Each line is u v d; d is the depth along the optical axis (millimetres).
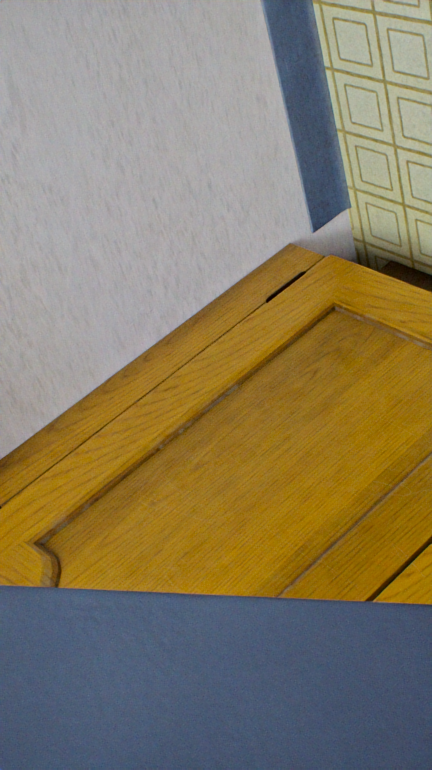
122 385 1209
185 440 1100
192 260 1250
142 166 1157
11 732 54
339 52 1240
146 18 1096
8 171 1052
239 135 1232
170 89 1146
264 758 54
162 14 1107
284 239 1338
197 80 1166
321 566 931
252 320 1207
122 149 1132
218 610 61
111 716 55
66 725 54
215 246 1266
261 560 962
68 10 1035
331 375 1123
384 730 55
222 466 1060
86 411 1190
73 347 1179
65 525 1048
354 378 1112
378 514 960
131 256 1189
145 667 57
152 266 1214
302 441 1061
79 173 1107
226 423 1105
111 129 1114
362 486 1000
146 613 60
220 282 1292
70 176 1101
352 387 1103
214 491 1038
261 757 54
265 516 1000
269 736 54
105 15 1064
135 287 1208
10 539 1039
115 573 989
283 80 1242
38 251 1107
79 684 56
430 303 1160
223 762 53
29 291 1117
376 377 1106
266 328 1191
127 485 1071
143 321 1233
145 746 54
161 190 1185
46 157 1075
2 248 1078
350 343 1154
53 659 57
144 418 1126
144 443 1097
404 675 58
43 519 1049
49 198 1094
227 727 55
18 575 1002
